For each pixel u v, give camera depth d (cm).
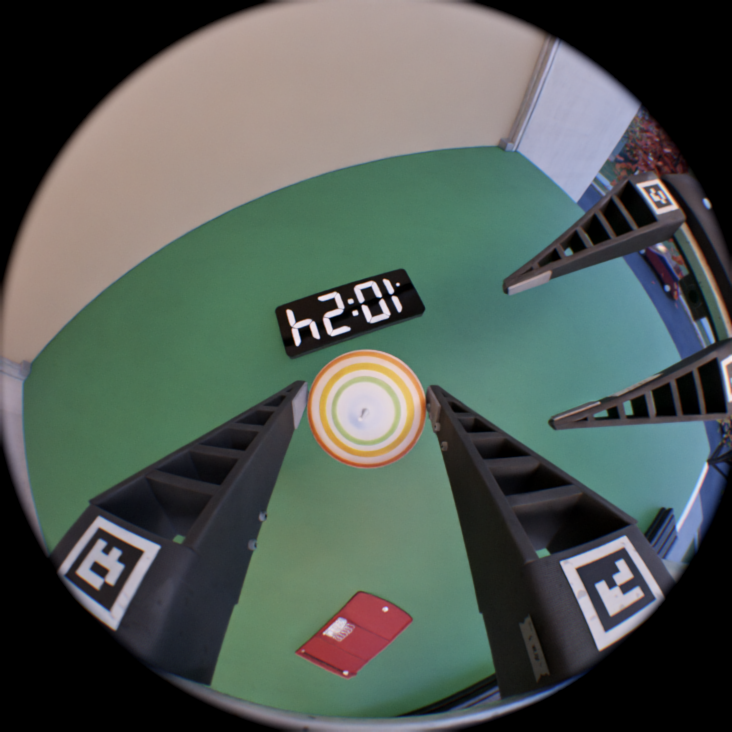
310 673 26.4
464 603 32.0
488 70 40.0
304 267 49.6
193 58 18.9
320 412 10.9
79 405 39.0
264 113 37.2
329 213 54.4
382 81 39.4
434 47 32.3
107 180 28.5
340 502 37.4
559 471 5.4
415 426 10.7
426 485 38.5
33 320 34.5
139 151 28.7
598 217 8.2
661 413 7.4
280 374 43.1
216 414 40.7
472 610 31.5
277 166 51.0
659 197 6.2
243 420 8.0
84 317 45.8
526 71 40.1
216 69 23.4
